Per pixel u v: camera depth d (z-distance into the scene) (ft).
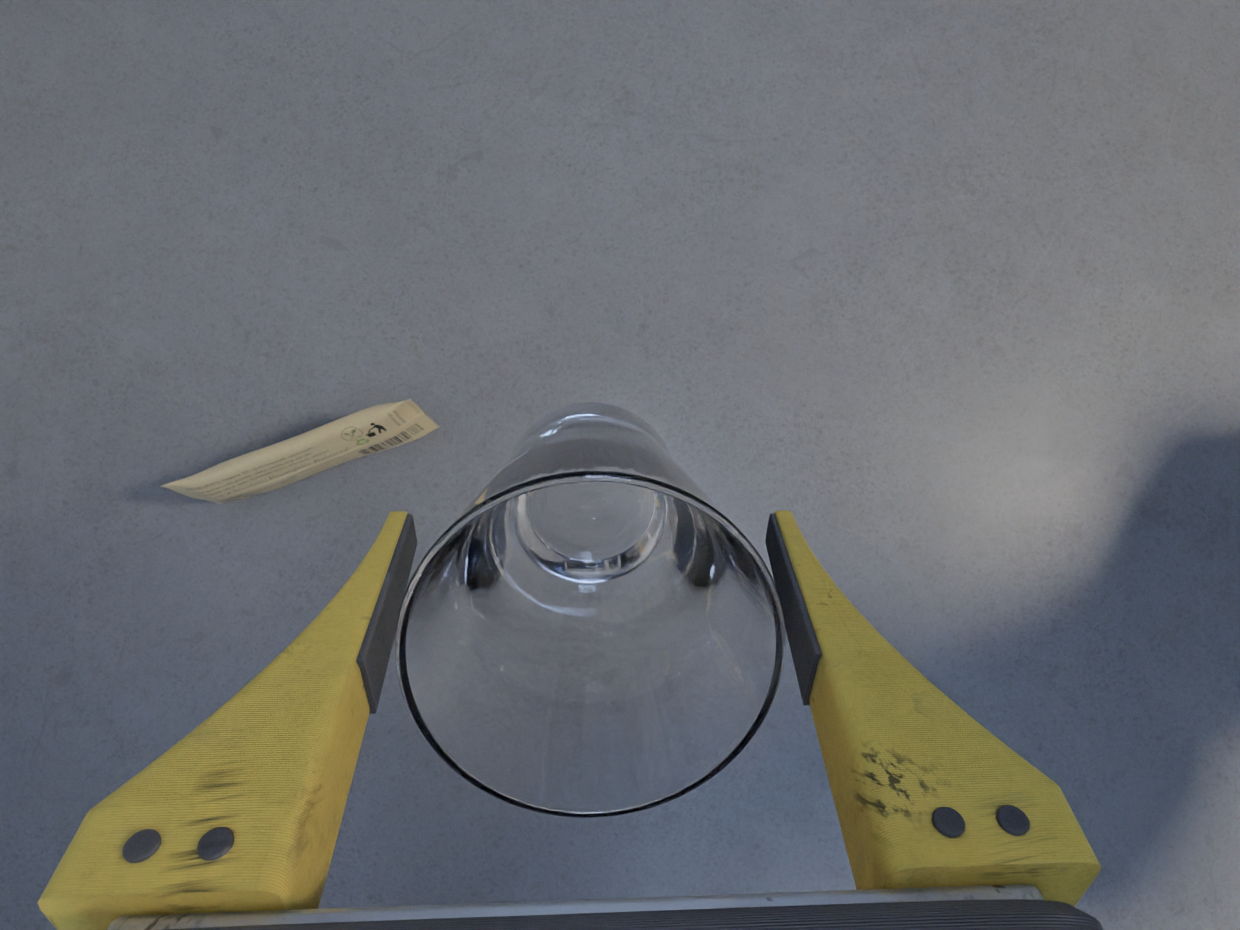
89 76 1.911
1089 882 0.363
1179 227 1.856
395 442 1.736
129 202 1.873
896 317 1.833
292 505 1.786
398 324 1.835
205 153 1.887
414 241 1.859
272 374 1.822
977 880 0.357
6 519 1.785
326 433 1.610
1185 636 1.745
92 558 1.774
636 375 1.819
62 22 1.928
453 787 1.712
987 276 1.844
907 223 1.860
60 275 1.852
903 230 1.858
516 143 1.887
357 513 1.784
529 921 0.309
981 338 1.826
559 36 1.919
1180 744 1.717
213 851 0.337
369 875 1.692
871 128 1.888
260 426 1.808
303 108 1.899
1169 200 1.864
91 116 1.899
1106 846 1.693
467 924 0.307
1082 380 1.814
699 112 1.894
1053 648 1.743
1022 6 1.924
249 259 1.855
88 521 1.784
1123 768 1.712
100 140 1.892
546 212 1.866
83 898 0.325
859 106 1.895
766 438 1.800
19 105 1.903
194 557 1.773
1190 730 1.721
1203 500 1.780
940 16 1.921
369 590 0.483
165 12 1.930
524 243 1.857
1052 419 1.803
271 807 0.357
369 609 0.469
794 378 1.817
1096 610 1.752
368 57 1.914
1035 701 1.729
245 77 1.909
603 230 1.860
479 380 1.819
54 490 1.792
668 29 1.920
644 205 1.867
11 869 1.696
